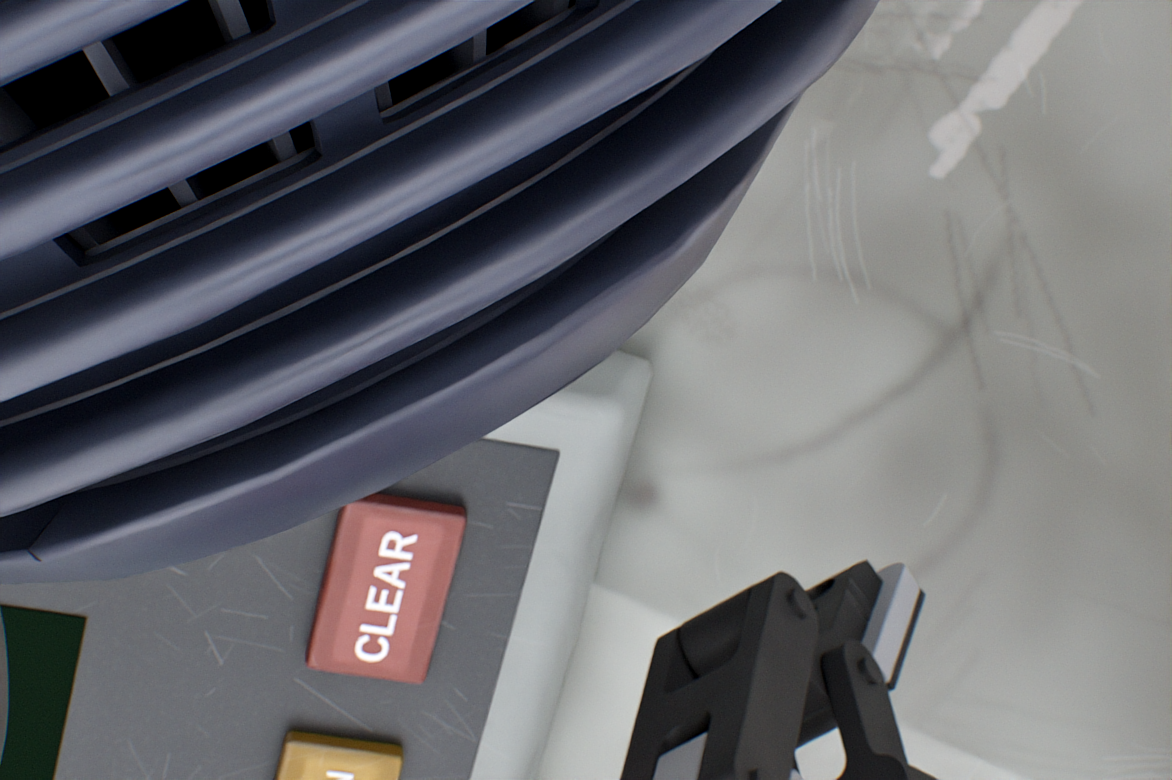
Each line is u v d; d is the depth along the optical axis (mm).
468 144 252
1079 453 592
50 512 301
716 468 612
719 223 304
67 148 243
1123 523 596
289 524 296
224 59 244
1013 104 569
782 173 585
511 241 270
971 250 582
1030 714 616
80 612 585
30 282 257
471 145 252
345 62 236
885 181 581
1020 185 575
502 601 593
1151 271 575
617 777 644
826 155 581
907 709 622
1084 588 603
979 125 572
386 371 294
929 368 593
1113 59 561
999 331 587
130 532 289
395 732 605
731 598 531
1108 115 566
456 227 279
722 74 290
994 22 564
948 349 591
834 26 295
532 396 297
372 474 290
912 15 567
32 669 590
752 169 309
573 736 643
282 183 258
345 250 272
